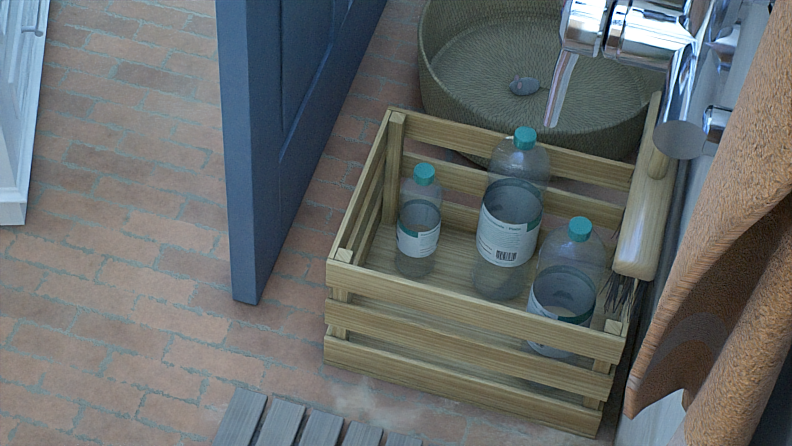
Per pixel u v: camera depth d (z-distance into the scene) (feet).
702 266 1.851
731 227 1.727
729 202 1.733
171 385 6.496
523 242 6.439
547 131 6.956
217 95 7.720
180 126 7.564
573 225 5.749
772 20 1.618
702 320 2.330
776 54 1.582
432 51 7.841
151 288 6.856
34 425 6.345
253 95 5.722
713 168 1.844
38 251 6.993
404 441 6.219
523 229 6.362
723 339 2.272
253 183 6.090
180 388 6.486
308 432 6.241
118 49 7.944
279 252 6.971
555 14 8.075
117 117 7.599
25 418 6.368
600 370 5.986
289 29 6.072
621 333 5.779
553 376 6.078
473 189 6.816
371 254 6.979
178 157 7.418
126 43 7.976
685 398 2.535
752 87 1.667
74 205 7.191
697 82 2.904
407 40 8.032
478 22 8.063
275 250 6.868
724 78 3.004
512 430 6.370
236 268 6.583
